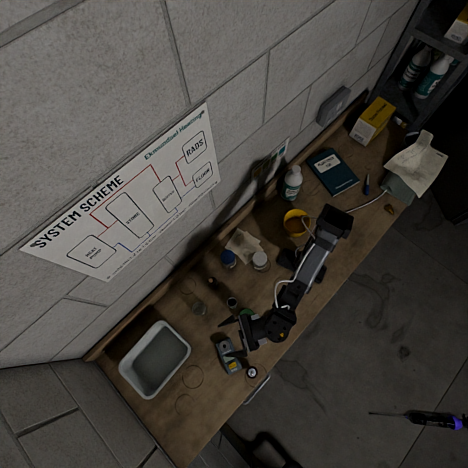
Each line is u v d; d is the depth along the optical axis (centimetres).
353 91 120.5
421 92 142.4
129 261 73.5
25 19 26.9
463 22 103.4
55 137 36.7
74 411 71.7
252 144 82.1
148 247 76.8
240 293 107.0
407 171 124.1
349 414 168.4
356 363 178.5
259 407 170.6
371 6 79.3
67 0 28.3
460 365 177.0
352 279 198.1
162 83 43.7
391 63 128.0
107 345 98.2
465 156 185.8
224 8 42.7
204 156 66.5
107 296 78.0
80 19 30.1
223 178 83.0
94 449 66.6
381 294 194.0
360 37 88.0
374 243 113.3
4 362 62.3
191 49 43.3
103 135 42.0
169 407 93.6
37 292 54.7
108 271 68.9
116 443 74.4
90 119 38.7
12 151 33.9
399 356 179.6
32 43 28.4
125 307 93.2
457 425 159.5
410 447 161.9
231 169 82.9
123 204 56.0
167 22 37.7
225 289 107.6
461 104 254.1
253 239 114.6
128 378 88.0
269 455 161.7
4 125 31.4
